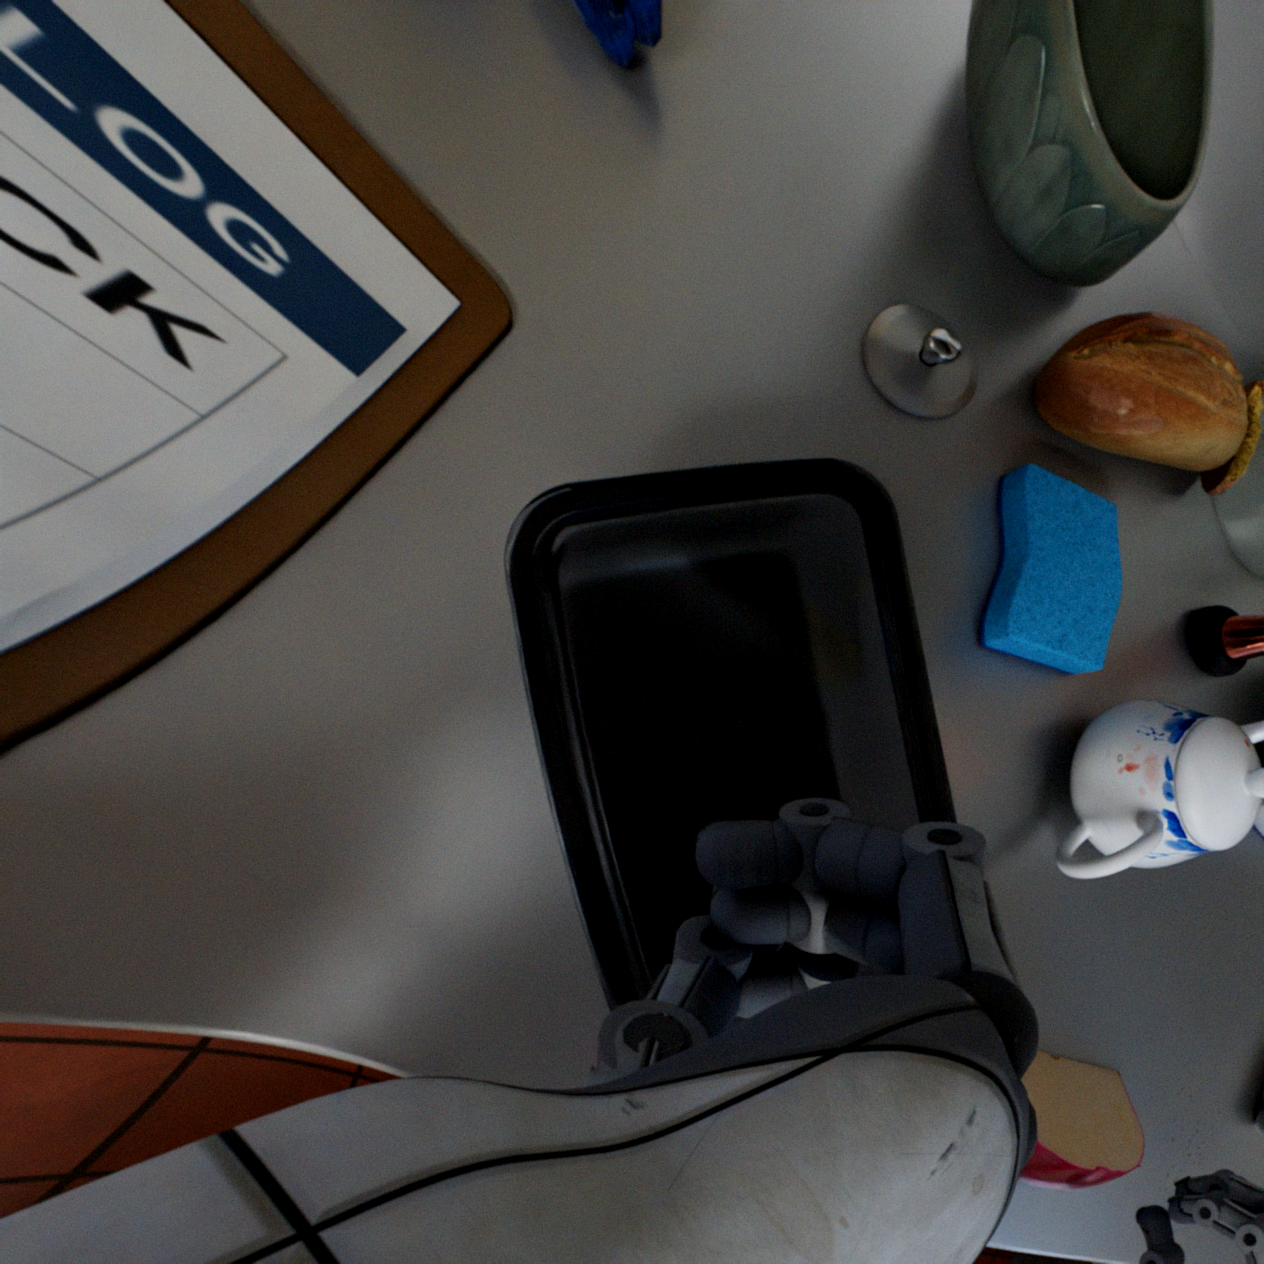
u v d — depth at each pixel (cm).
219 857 19.6
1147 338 33.1
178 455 18.4
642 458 25.6
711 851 14.4
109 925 18.9
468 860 24.2
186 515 18.5
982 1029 9.6
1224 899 51.3
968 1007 9.7
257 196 19.1
